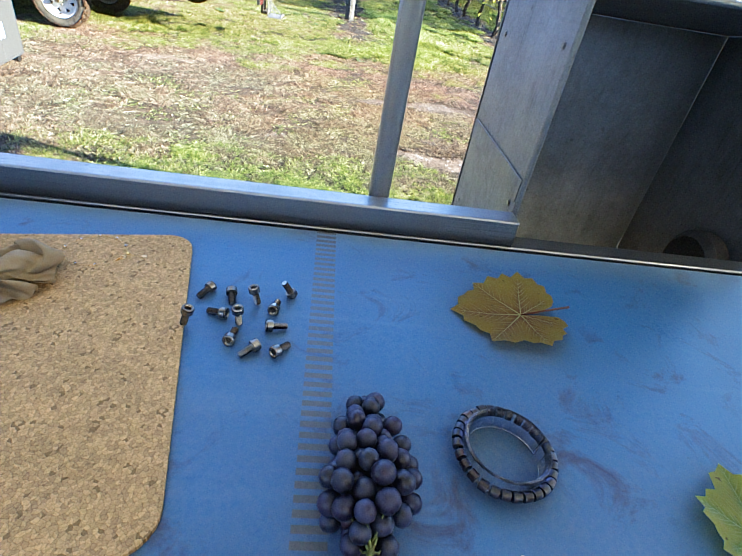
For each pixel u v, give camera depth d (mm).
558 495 320
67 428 304
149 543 260
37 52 4037
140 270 442
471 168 795
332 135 3454
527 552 286
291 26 6764
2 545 246
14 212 494
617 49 741
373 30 7488
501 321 460
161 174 542
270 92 4078
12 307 381
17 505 263
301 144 3222
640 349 462
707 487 343
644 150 839
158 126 3122
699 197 762
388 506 244
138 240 480
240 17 6782
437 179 3090
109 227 497
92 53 4231
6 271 389
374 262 517
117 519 264
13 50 3608
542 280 538
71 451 292
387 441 278
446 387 384
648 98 787
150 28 5287
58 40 4378
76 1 4699
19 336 358
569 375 417
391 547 247
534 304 484
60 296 399
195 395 342
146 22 5561
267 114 3628
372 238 558
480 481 305
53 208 511
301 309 436
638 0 524
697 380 437
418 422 352
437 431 348
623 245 936
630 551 296
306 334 410
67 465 284
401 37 484
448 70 5891
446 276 516
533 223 916
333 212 556
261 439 321
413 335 430
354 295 465
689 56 752
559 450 350
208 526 271
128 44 4670
